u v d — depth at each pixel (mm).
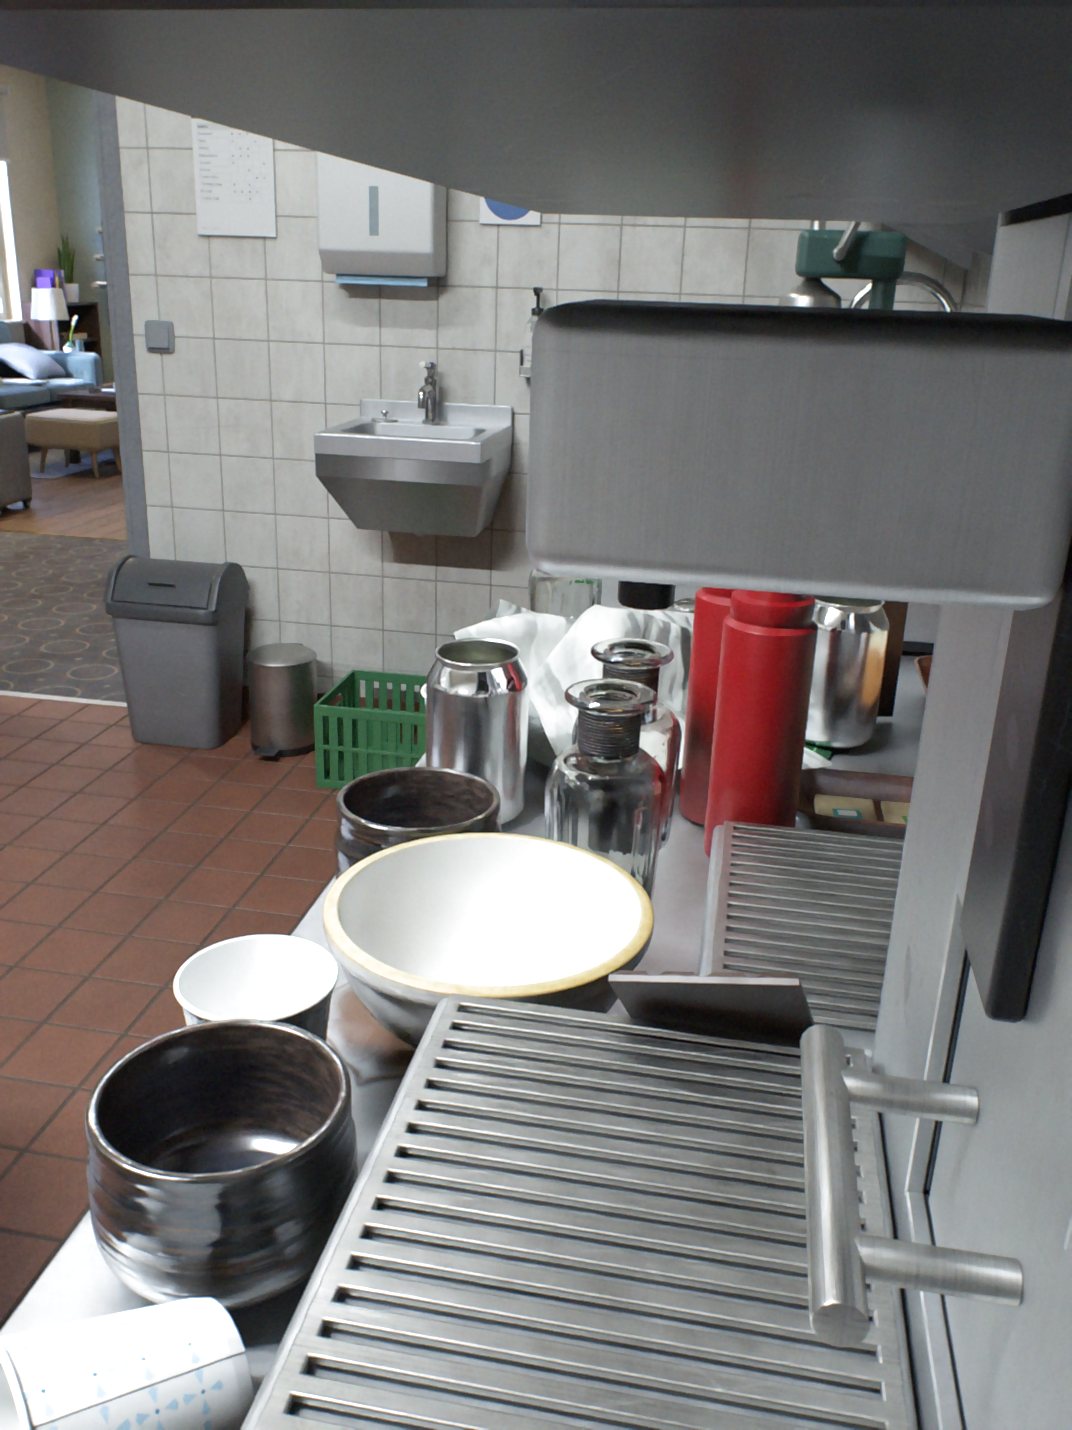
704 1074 438
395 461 2829
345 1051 568
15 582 4924
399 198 2853
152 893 2550
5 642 4161
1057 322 205
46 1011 2141
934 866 374
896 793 837
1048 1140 227
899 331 206
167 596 3174
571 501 225
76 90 9191
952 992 348
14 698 3641
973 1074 322
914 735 988
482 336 3056
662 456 219
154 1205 390
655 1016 472
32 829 2816
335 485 2902
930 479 212
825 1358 324
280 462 3264
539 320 218
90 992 2200
